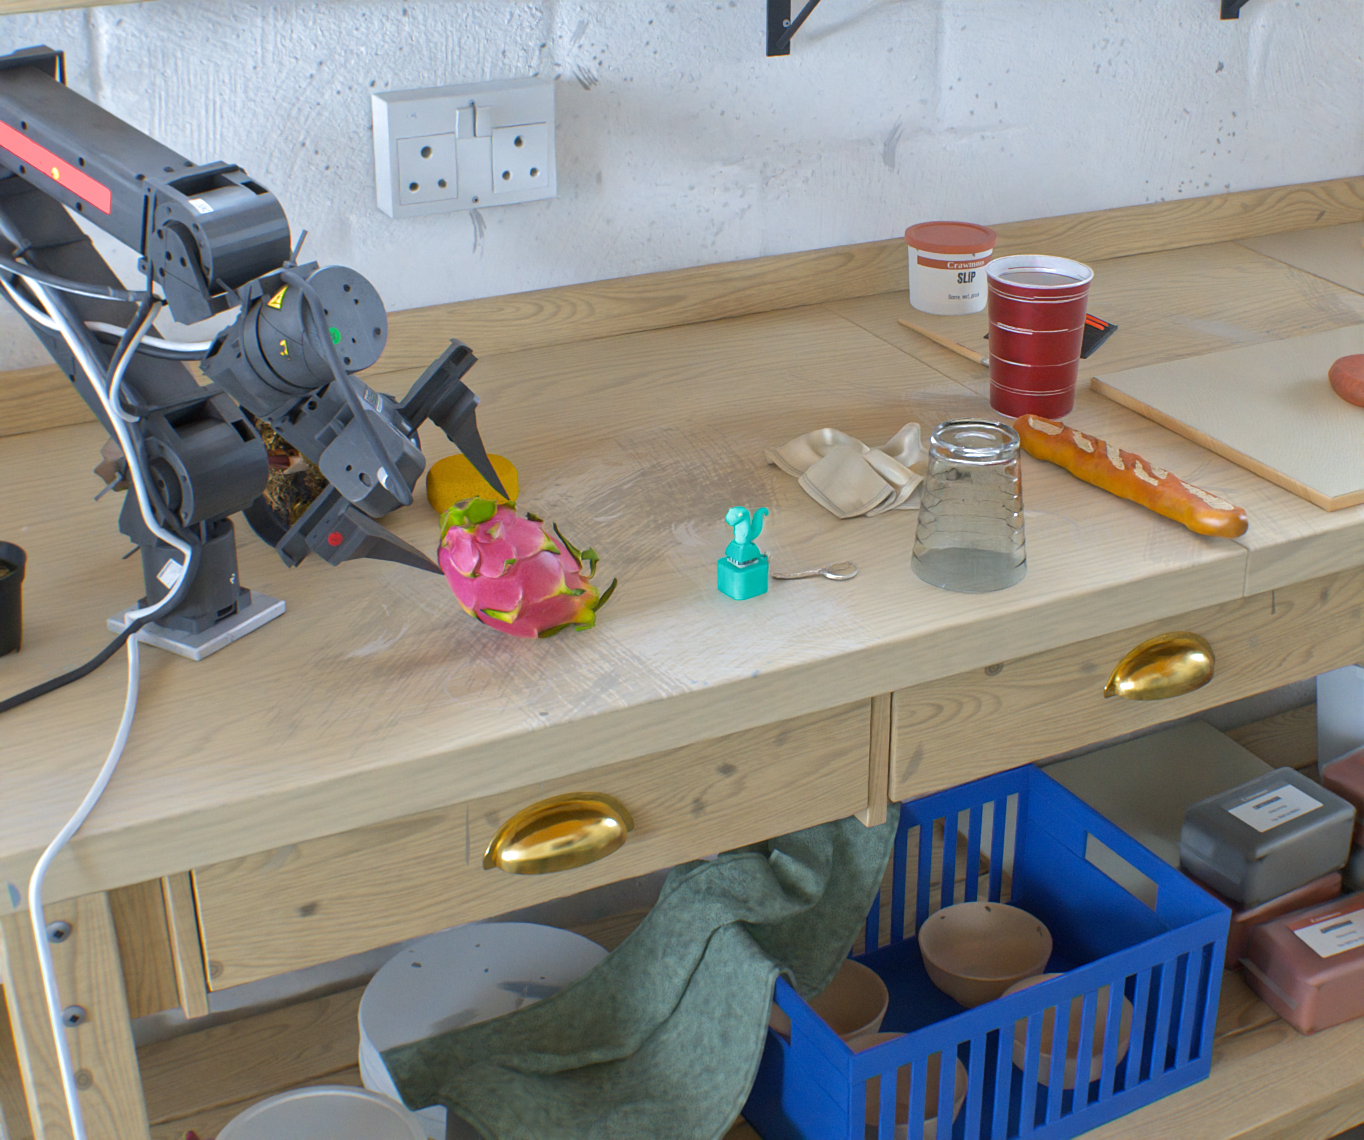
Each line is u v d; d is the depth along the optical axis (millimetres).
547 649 1293
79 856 1079
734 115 1880
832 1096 1628
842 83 1927
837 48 1910
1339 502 1524
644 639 1310
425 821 1225
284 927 1200
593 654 1289
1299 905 2022
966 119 2013
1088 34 2053
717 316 1907
